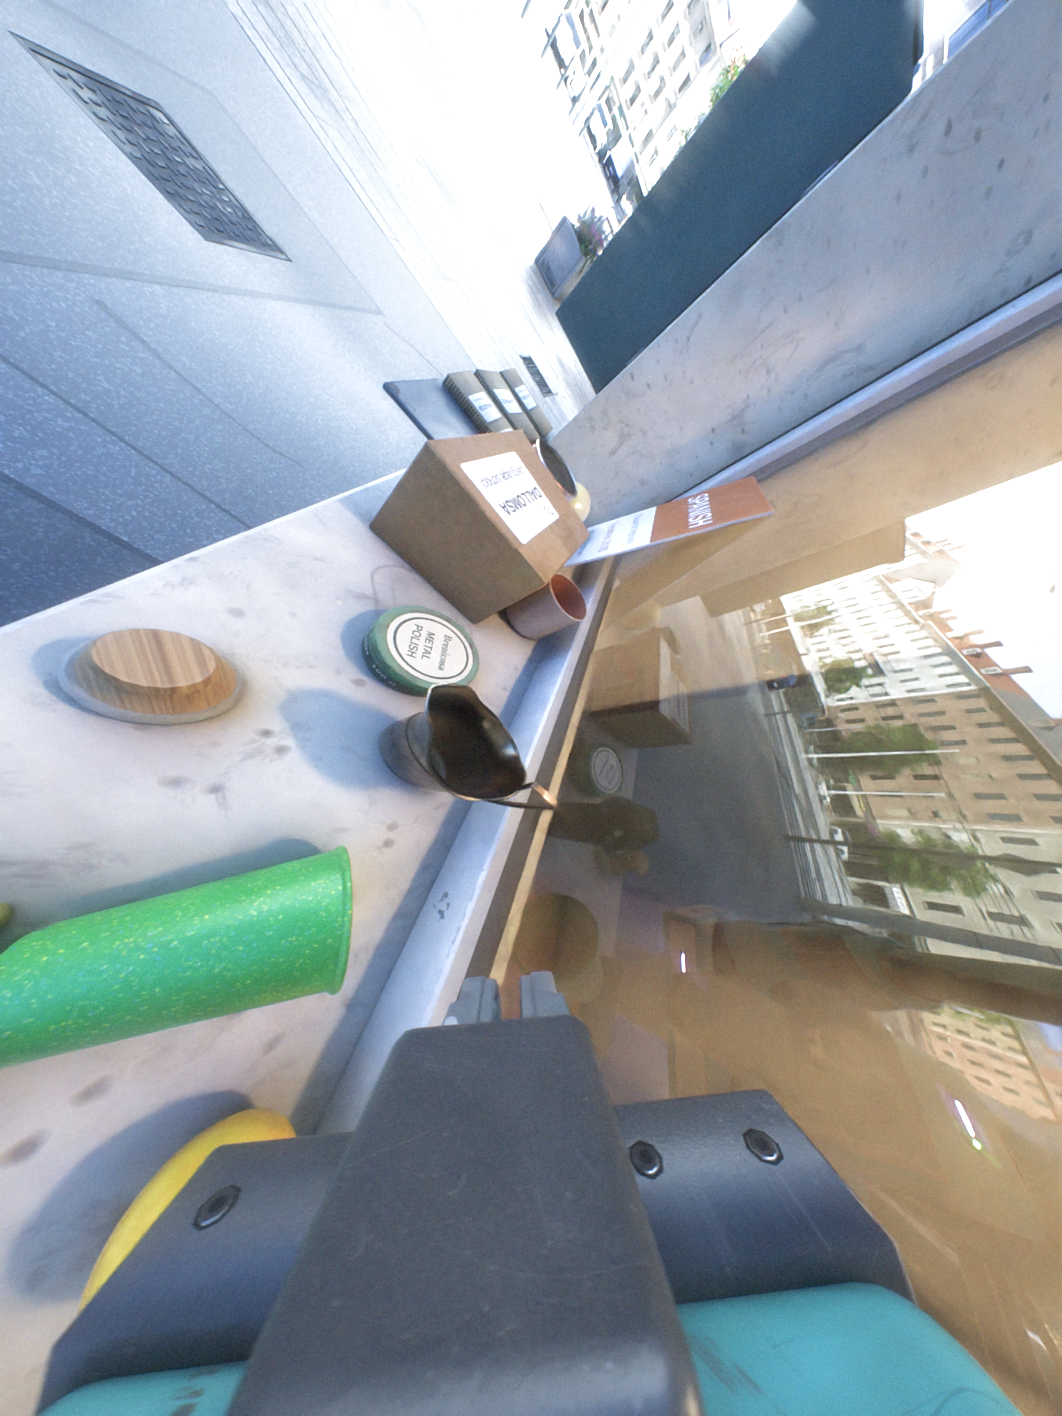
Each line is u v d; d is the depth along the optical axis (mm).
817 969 930
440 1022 181
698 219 369
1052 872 591
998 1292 560
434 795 272
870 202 320
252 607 209
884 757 860
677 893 928
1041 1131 625
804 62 291
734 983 1010
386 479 318
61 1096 124
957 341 356
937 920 630
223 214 1112
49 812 137
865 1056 791
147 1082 138
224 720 186
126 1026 106
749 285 378
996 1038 712
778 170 335
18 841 130
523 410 953
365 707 247
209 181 1102
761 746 1081
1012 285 340
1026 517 673
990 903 607
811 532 793
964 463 626
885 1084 751
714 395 464
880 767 850
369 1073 174
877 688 990
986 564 764
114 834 148
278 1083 166
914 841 721
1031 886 594
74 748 146
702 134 328
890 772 830
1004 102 271
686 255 391
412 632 257
